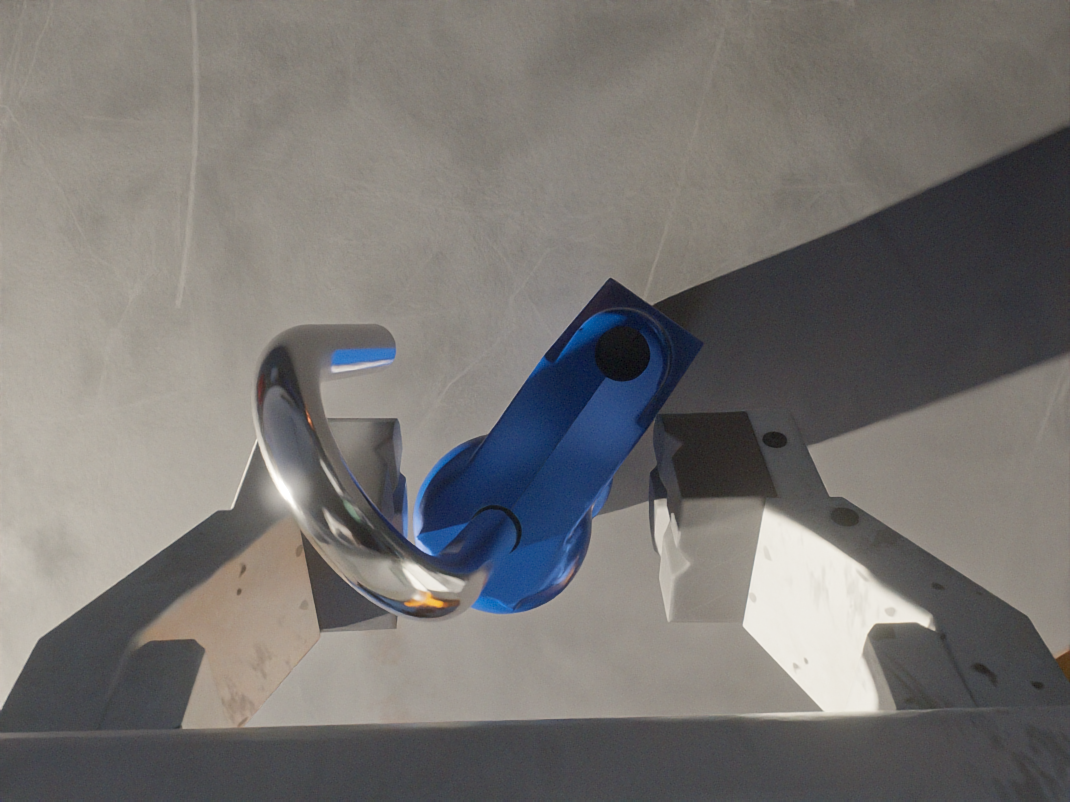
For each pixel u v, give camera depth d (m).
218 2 0.160
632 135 0.150
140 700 0.068
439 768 0.055
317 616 0.097
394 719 0.164
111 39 0.163
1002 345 0.144
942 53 0.142
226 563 0.081
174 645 0.072
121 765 0.056
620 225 0.152
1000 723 0.058
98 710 0.067
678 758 0.056
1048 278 0.142
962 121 0.143
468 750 0.057
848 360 0.148
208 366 0.165
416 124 0.156
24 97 0.167
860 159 0.145
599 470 0.106
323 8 0.157
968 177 0.143
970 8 0.141
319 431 0.073
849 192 0.146
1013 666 0.070
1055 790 0.053
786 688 0.152
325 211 0.159
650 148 0.150
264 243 0.161
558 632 0.158
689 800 0.053
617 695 0.157
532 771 0.055
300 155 0.159
